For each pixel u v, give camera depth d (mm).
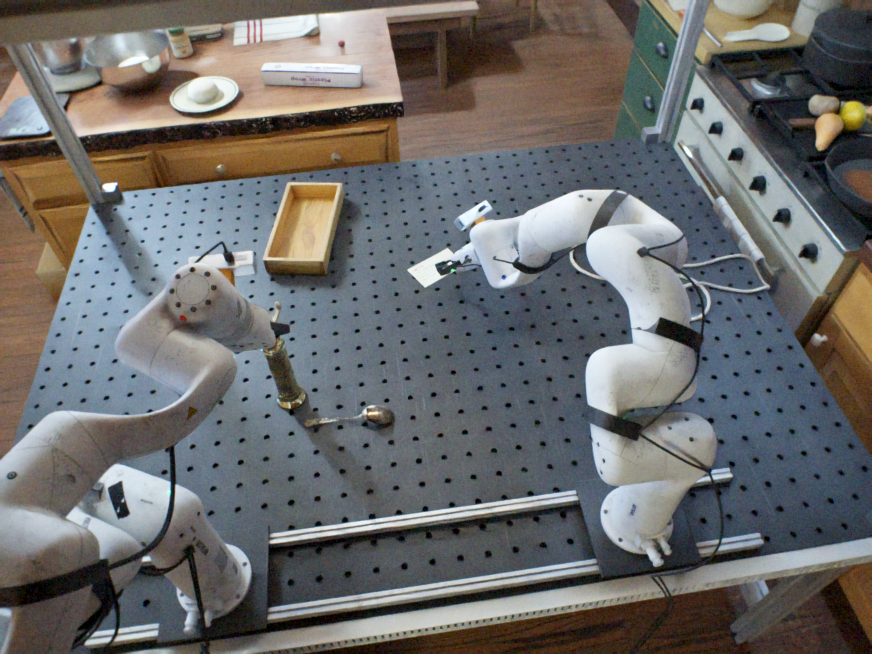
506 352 1435
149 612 1094
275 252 1641
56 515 602
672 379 897
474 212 1391
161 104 1938
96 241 1711
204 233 1719
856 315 1571
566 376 1389
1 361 2505
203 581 983
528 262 1169
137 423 673
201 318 756
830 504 1185
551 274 1587
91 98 1974
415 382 1389
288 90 1967
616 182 1813
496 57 3936
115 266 1647
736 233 1894
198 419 730
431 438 1300
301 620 1080
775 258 1824
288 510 1208
